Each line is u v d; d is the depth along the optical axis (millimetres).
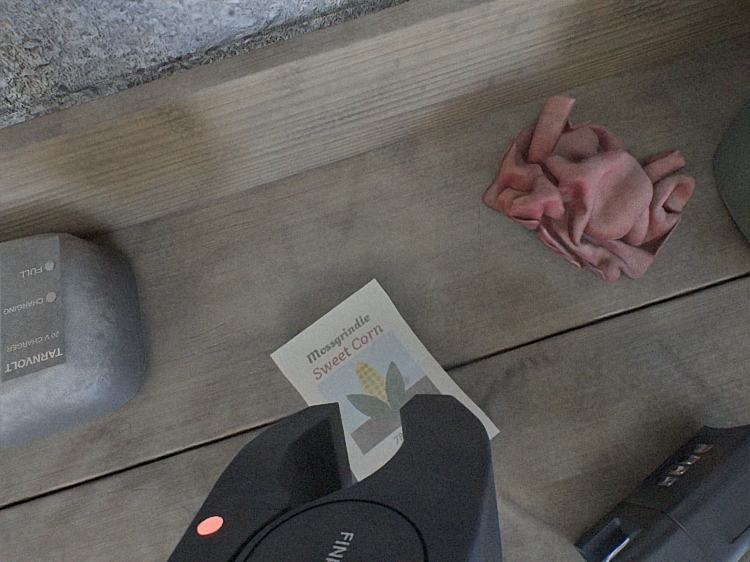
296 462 136
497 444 245
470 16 234
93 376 233
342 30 233
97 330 239
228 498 110
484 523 95
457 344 264
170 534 246
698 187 281
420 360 259
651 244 268
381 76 254
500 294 271
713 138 291
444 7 231
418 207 296
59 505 257
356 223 297
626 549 184
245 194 313
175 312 289
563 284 270
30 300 231
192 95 230
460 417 139
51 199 268
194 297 291
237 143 270
